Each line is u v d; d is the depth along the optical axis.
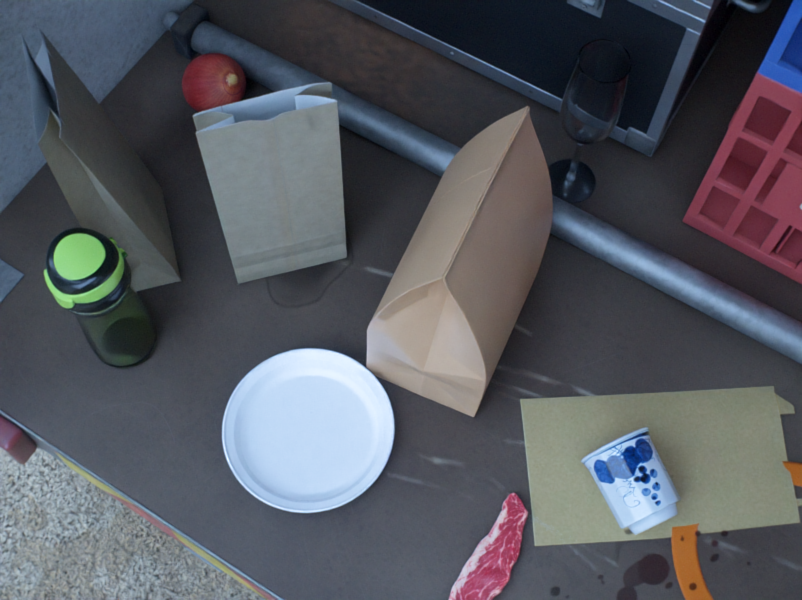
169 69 1.253
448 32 1.215
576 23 1.087
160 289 1.130
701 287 1.090
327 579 1.002
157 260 1.092
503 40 1.173
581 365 1.097
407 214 1.171
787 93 0.924
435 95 1.240
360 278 1.137
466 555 1.013
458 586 0.990
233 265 1.091
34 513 1.489
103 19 1.155
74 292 0.927
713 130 1.223
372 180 1.190
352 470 1.047
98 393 1.079
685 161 1.204
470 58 1.231
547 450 1.057
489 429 1.067
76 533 1.478
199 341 1.105
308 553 1.012
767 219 1.159
